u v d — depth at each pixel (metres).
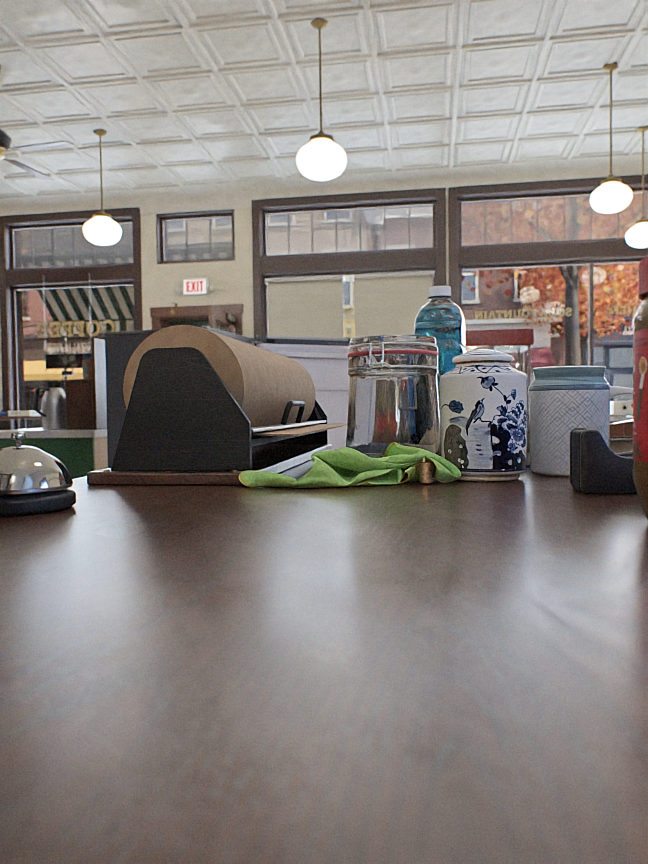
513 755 0.152
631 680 0.193
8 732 0.166
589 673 0.198
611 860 0.117
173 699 0.184
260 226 7.985
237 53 4.998
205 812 0.132
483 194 7.568
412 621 0.248
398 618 0.252
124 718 0.173
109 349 2.892
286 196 7.898
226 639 0.232
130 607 0.271
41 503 0.520
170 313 8.019
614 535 0.407
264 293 8.088
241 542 0.401
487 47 4.929
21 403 8.792
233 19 4.567
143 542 0.405
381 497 0.594
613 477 0.592
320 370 3.355
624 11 4.539
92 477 0.723
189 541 0.406
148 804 0.135
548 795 0.136
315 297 7.974
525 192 7.496
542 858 0.117
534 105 5.914
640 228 6.359
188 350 0.717
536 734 0.162
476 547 0.378
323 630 0.240
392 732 0.164
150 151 6.845
